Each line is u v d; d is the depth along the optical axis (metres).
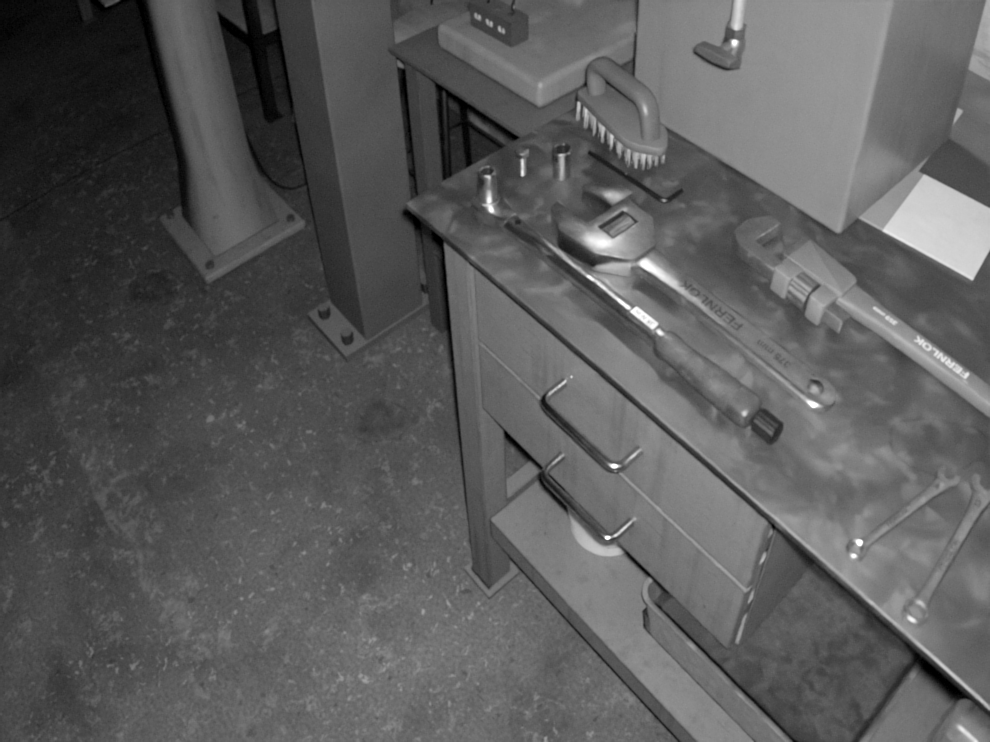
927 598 0.654
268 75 2.429
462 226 0.989
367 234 1.726
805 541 0.703
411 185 2.272
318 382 1.825
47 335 1.959
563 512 1.371
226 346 1.907
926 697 1.134
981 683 0.609
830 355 0.838
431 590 1.496
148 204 2.282
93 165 2.434
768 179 1.005
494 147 2.373
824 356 0.838
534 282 0.922
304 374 1.842
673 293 0.883
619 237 0.929
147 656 1.420
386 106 1.598
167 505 1.628
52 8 3.272
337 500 1.626
